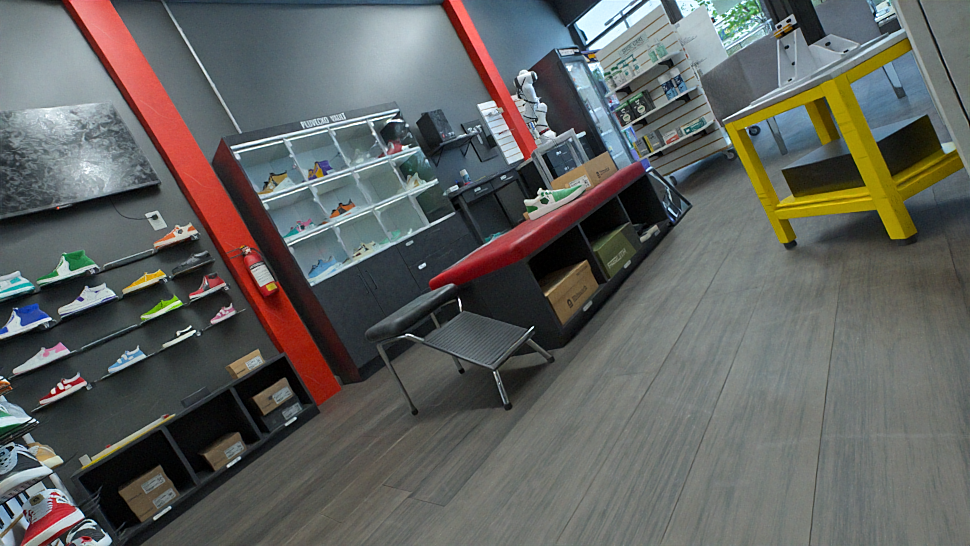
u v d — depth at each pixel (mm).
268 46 3511
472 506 988
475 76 5093
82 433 2252
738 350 1025
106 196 2521
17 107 2450
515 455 1097
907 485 567
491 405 1466
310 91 3645
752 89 2720
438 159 4361
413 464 1346
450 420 1525
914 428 633
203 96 3083
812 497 609
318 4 3940
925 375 707
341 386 3128
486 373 1796
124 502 2266
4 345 2173
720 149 3490
